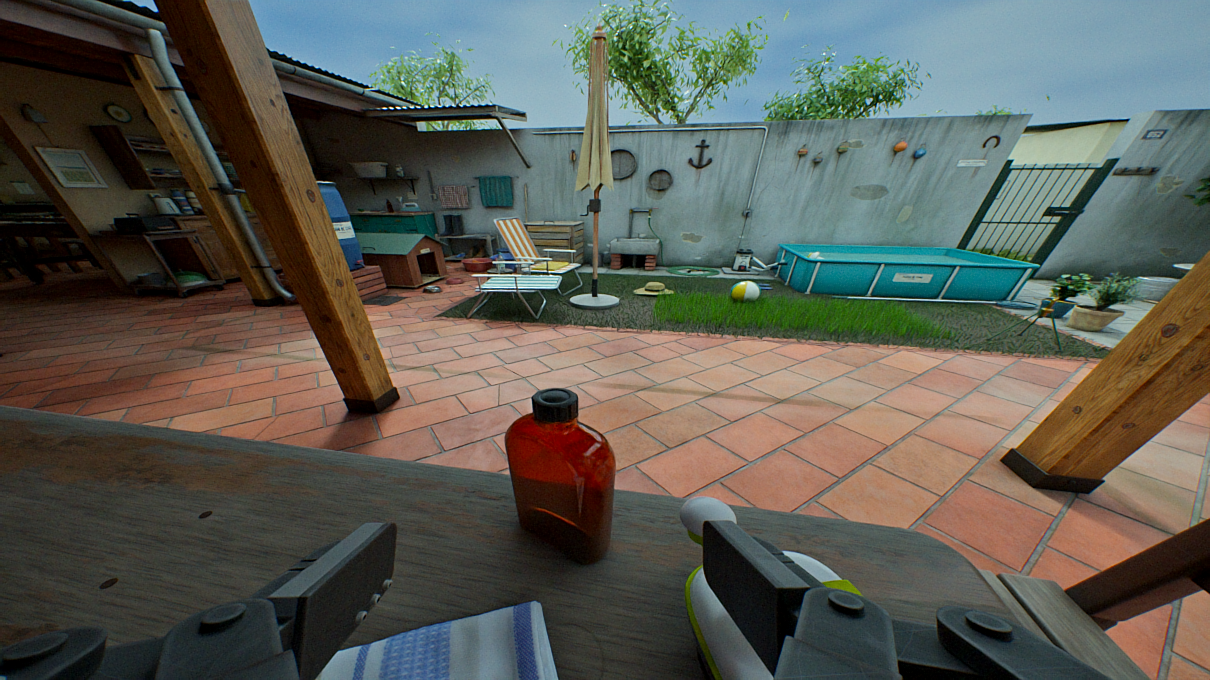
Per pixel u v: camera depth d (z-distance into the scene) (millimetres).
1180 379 1025
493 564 334
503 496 409
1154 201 3993
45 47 2854
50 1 2052
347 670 250
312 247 1319
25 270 4099
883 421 1696
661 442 1551
